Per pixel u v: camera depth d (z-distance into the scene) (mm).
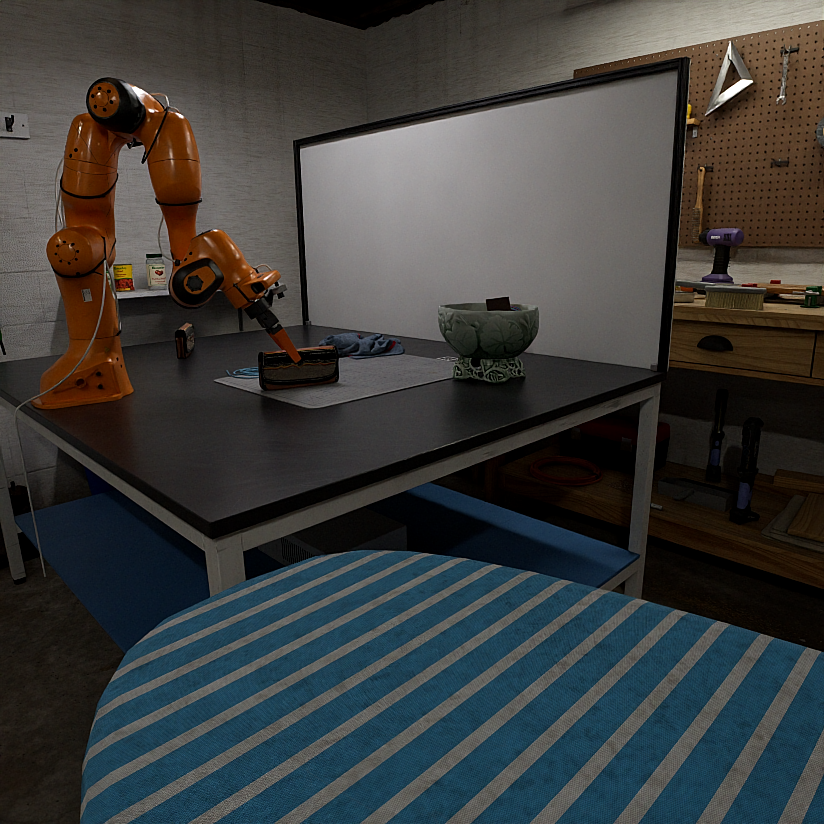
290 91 3114
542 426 1295
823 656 308
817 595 1947
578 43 2535
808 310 1702
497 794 234
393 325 2389
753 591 1984
